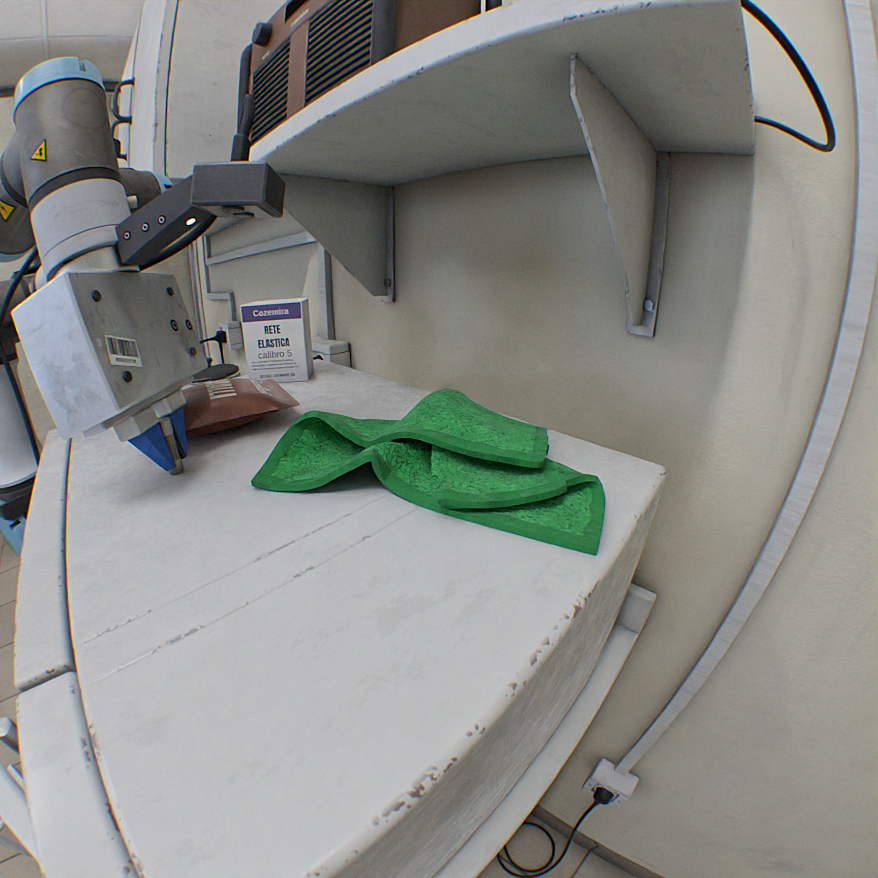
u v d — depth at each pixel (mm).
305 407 340
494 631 129
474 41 150
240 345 1067
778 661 309
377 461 204
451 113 244
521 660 117
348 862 60
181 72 355
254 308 374
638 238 276
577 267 370
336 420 236
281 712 95
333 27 240
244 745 83
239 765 77
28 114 102
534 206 378
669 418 351
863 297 191
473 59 163
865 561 233
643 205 270
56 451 244
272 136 301
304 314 397
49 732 66
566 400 427
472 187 421
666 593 398
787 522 276
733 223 257
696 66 129
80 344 136
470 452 209
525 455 205
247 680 104
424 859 122
